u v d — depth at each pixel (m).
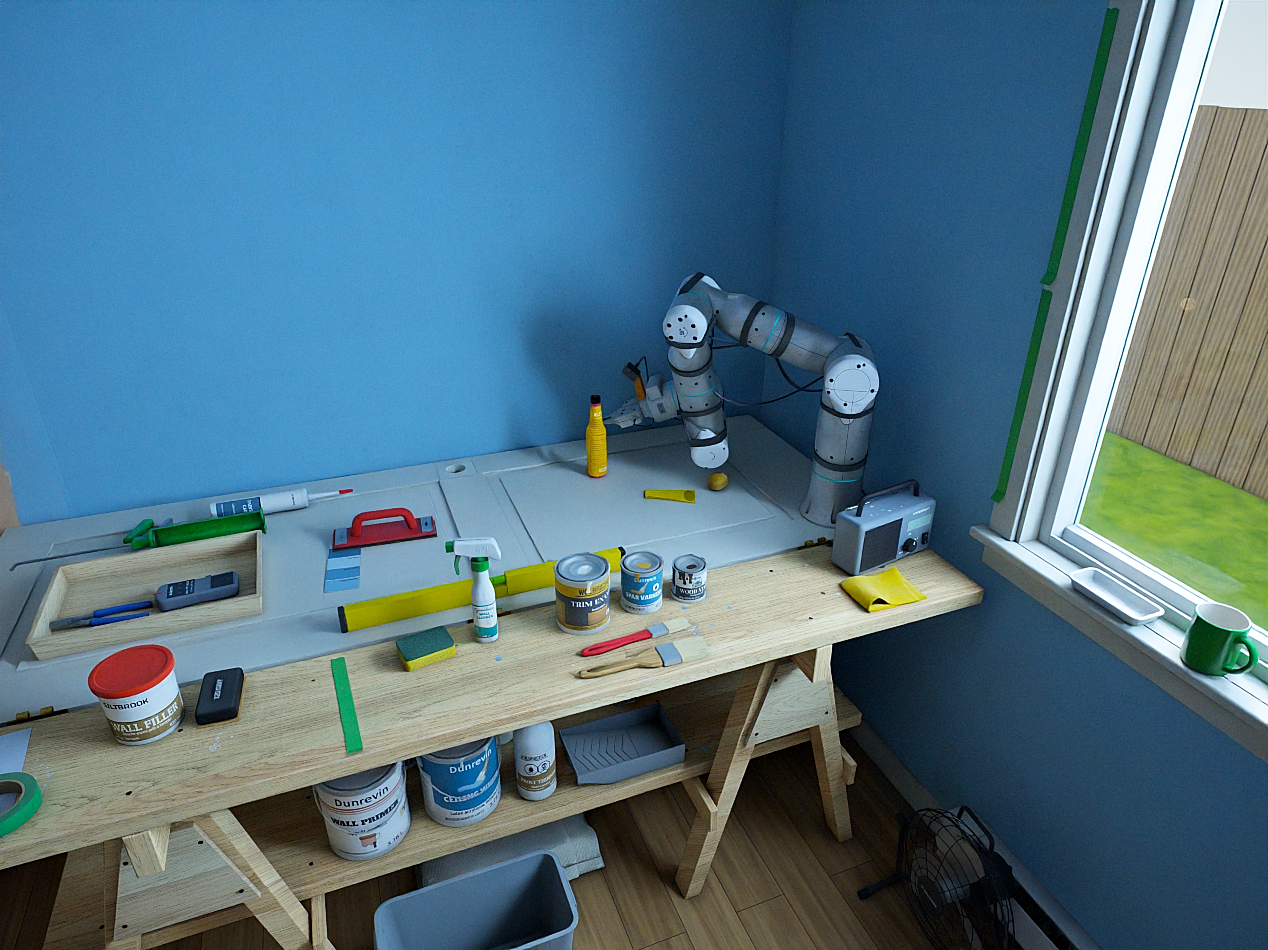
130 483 2.024
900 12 1.781
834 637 1.621
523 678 1.475
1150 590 1.536
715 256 2.361
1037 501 1.673
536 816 1.766
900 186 1.870
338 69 1.821
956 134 1.687
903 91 1.811
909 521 1.787
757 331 1.881
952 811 1.979
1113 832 1.599
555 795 1.811
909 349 1.931
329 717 1.383
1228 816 1.370
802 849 2.083
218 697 1.381
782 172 2.315
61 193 1.728
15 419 1.873
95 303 1.836
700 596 1.689
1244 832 1.348
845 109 2.009
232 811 1.766
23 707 1.404
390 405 2.187
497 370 2.259
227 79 1.753
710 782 1.878
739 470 2.250
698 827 1.915
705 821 1.862
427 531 1.917
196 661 1.515
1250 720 1.264
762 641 1.575
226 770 1.278
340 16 1.781
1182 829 1.455
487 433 2.327
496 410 2.308
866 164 1.969
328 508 2.043
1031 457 1.627
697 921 1.906
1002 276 1.635
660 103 2.118
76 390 1.894
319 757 1.304
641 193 2.200
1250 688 1.312
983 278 1.682
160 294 1.876
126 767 1.282
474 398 2.268
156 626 1.572
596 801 1.817
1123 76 1.320
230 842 1.393
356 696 1.430
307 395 2.095
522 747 1.727
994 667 1.836
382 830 1.647
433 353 2.171
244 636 1.582
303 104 1.824
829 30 2.018
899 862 1.905
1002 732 1.846
